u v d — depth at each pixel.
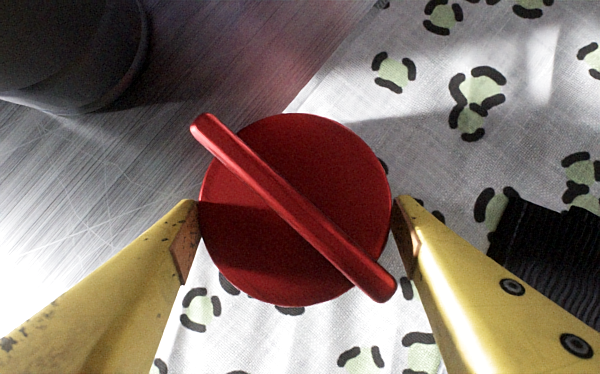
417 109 0.119
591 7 0.120
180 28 0.126
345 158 0.095
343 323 0.111
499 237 0.110
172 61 0.125
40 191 0.121
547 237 0.107
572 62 0.118
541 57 0.119
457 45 0.121
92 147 0.122
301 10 0.125
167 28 0.127
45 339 0.056
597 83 0.117
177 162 0.121
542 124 0.116
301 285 0.091
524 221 0.109
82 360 0.052
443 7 0.123
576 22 0.120
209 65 0.124
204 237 0.094
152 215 0.119
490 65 0.119
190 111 0.123
